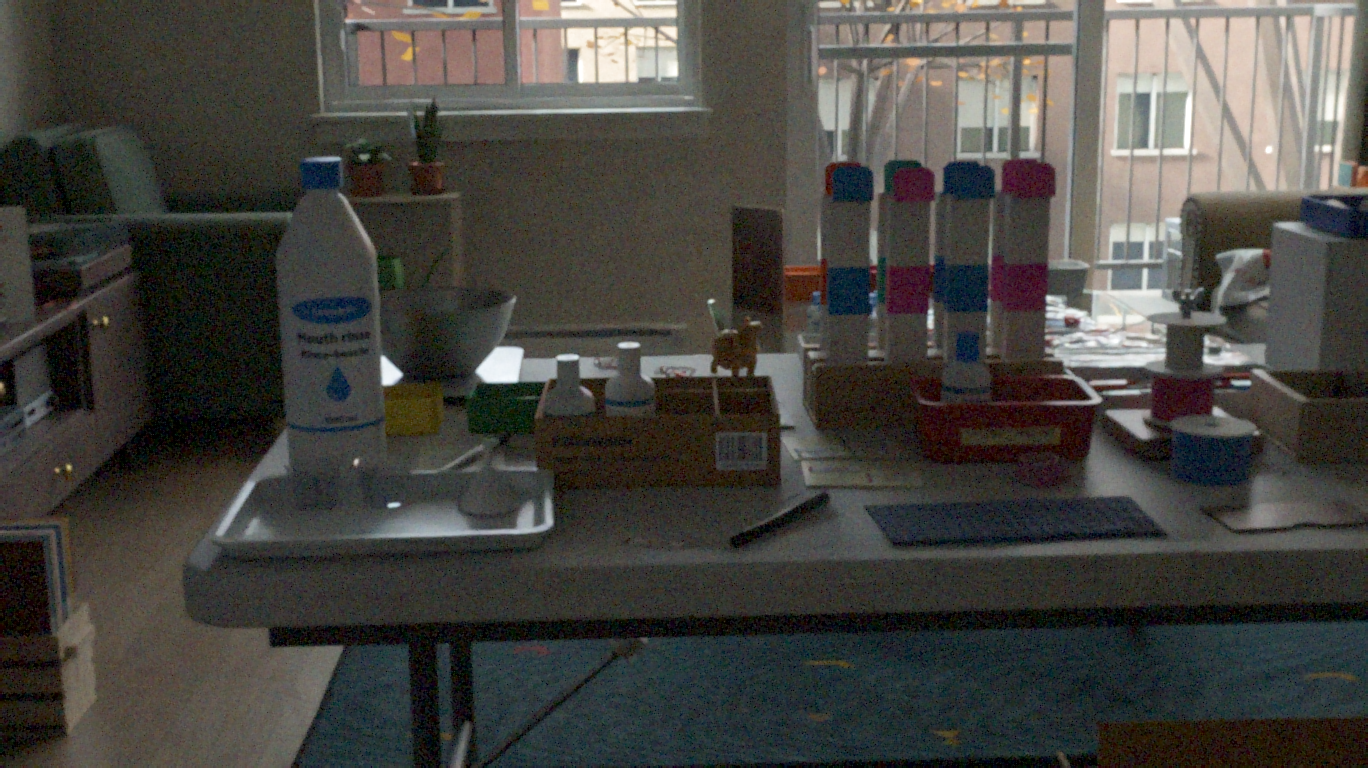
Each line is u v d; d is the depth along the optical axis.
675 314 5.223
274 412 4.500
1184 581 1.278
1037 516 1.358
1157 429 1.548
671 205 5.150
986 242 1.633
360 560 1.284
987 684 2.937
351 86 5.135
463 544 1.291
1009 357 1.658
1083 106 5.166
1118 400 1.658
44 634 2.774
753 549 1.296
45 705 2.788
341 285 1.478
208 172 5.086
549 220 5.149
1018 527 1.329
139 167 4.670
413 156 5.095
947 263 1.642
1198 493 1.425
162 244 4.374
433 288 1.902
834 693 2.907
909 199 1.602
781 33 5.051
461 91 5.141
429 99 5.144
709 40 5.048
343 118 5.030
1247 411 1.662
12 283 3.592
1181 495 1.420
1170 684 2.928
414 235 5.146
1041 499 1.409
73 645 2.799
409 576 1.259
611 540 1.323
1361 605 1.332
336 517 1.382
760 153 5.125
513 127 5.074
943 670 3.000
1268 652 3.064
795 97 5.122
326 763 2.658
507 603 1.265
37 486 3.544
